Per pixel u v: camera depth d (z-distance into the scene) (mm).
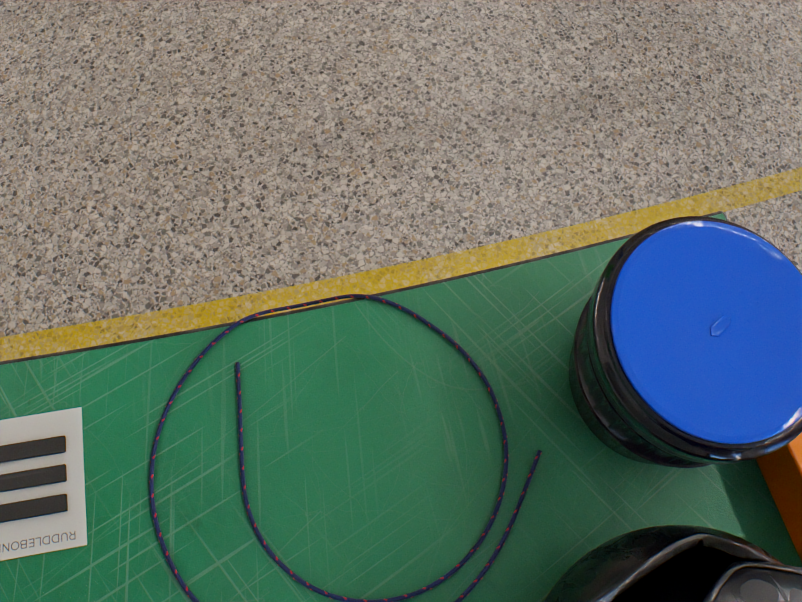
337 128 1448
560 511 387
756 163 1443
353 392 424
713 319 349
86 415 404
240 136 1425
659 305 352
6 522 363
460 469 399
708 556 340
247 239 1297
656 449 348
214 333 440
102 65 1511
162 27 1581
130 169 1367
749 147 1466
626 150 1449
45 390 410
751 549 288
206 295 1229
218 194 1347
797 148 1470
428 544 374
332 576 361
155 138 1412
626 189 1396
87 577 352
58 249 1259
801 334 343
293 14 1621
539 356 442
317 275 1264
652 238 373
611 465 403
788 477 372
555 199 1377
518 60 1574
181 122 1437
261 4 1634
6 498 371
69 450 390
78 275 1233
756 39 1649
